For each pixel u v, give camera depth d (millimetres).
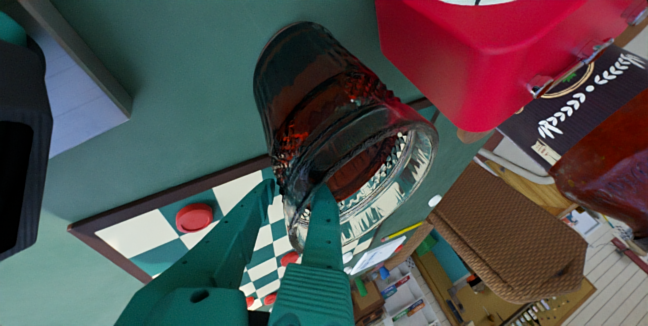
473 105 113
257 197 107
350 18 163
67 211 164
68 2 101
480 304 4072
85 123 118
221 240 86
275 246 335
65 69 102
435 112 289
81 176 152
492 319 3840
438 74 124
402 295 4075
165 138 161
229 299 54
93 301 242
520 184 3107
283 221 298
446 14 105
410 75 153
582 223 5243
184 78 141
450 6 105
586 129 146
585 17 89
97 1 104
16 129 57
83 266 204
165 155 169
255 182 224
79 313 245
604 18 97
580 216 5350
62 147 121
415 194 479
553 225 1069
